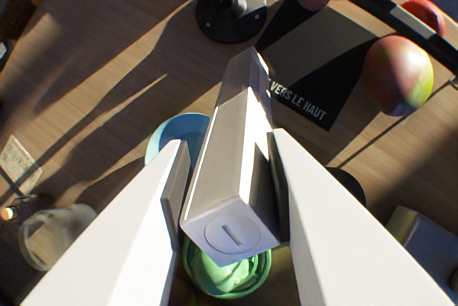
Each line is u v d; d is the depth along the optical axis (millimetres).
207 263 342
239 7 416
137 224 59
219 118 122
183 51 448
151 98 451
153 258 62
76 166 460
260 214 76
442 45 153
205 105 443
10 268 1468
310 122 430
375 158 420
